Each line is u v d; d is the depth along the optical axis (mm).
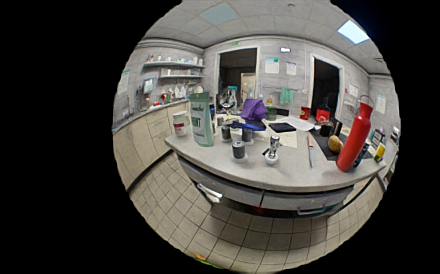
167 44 570
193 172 302
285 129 449
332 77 3212
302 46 1294
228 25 942
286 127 474
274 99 1945
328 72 2821
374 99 741
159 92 1003
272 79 1792
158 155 812
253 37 1428
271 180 191
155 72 701
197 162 230
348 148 165
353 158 145
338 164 196
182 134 317
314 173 199
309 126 551
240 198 275
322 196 190
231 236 322
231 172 207
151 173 550
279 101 1935
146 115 570
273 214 438
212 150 282
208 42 1493
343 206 277
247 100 653
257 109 541
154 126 752
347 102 1415
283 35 1281
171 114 1093
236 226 437
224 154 271
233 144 238
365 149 129
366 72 719
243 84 7804
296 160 258
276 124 506
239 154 239
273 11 531
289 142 361
